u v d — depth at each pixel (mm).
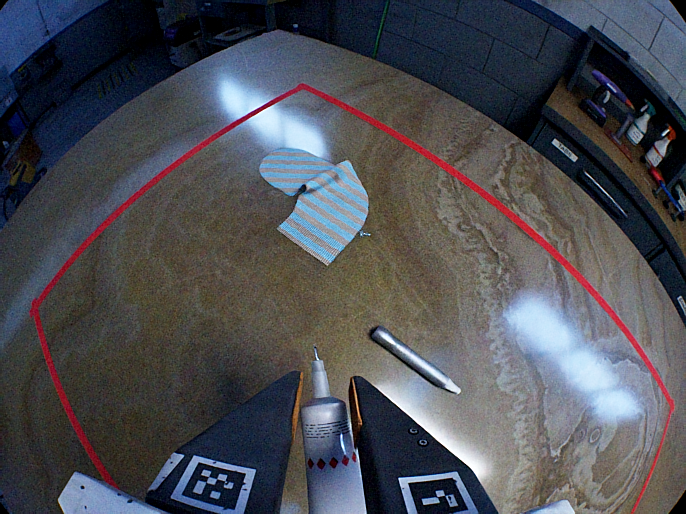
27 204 364
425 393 265
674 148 491
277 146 416
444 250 343
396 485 59
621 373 259
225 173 388
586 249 357
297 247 337
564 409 247
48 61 1742
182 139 426
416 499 53
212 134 430
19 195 1278
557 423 239
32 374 220
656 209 472
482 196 388
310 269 324
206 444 65
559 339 290
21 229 334
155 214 353
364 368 277
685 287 428
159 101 493
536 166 436
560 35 679
